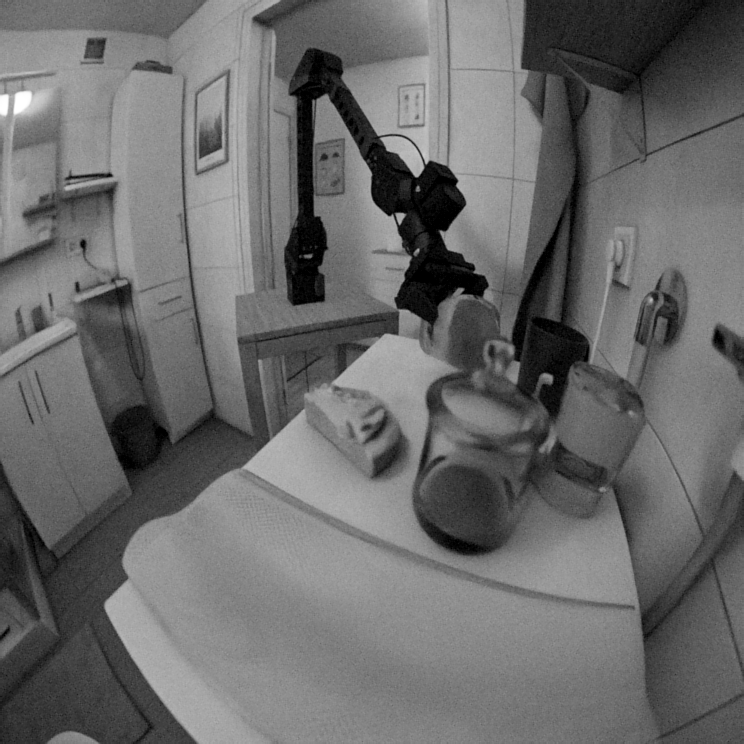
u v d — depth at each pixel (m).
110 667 0.465
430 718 0.091
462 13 0.519
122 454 1.404
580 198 0.548
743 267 0.072
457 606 0.160
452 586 0.170
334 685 0.107
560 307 0.590
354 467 0.278
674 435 0.175
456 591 0.166
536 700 0.094
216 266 1.331
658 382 0.220
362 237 2.428
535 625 0.135
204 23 0.842
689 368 0.161
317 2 0.734
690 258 0.154
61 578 0.636
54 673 0.286
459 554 0.194
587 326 0.492
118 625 0.115
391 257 2.079
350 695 0.106
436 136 0.718
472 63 0.584
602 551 0.170
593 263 0.471
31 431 0.614
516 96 0.572
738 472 0.056
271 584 0.167
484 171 0.701
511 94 0.576
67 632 0.465
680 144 0.129
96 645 0.498
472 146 0.688
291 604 0.155
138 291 1.161
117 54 0.708
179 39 0.931
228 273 1.305
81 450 0.864
